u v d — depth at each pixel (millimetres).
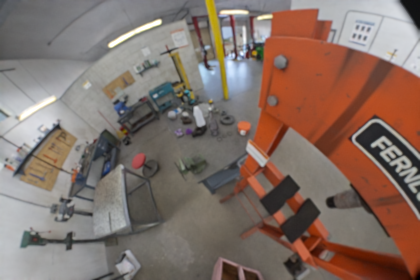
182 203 1466
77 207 1200
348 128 52
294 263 224
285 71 101
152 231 1294
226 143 819
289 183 359
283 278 458
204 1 2126
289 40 62
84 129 2251
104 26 1504
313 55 51
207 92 3310
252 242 878
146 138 2747
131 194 1816
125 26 2255
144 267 934
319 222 217
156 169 1868
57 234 584
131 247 1167
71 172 1414
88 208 1431
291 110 133
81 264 601
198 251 991
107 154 2766
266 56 110
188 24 4997
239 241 938
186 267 878
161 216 1418
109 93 2245
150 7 1701
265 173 517
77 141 1867
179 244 1101
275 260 638
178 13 2868
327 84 57
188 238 1131
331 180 805
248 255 795
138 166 1565
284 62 88
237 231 1023
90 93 1937
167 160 2043
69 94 1549
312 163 1080
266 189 1199
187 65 2743
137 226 1390
